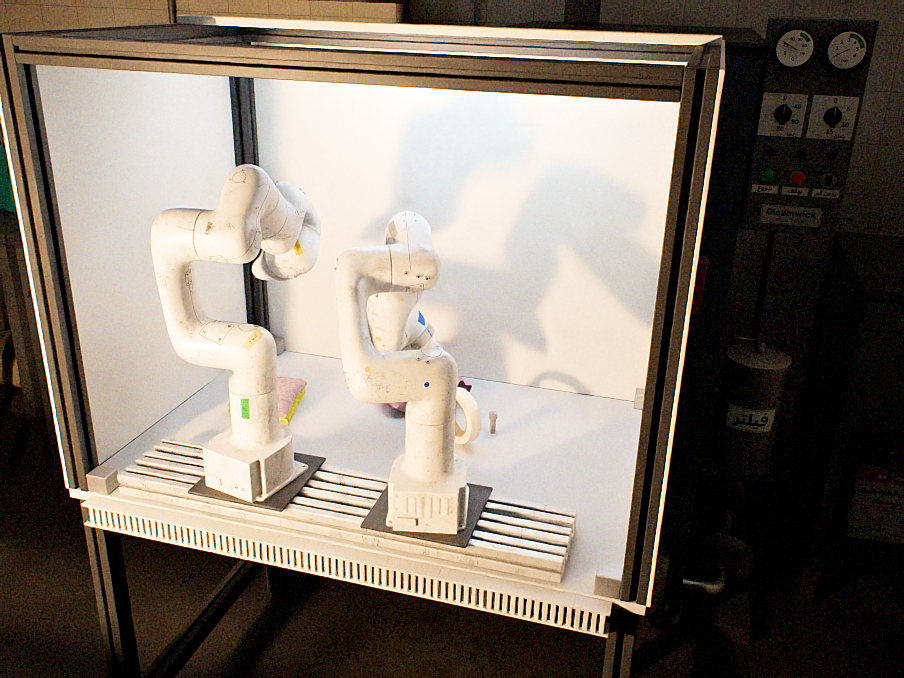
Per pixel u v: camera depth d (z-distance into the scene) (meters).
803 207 1.796
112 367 1.614
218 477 1.448
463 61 1.065
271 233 1.410
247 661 2.171
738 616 2.299
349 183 1.925
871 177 2.546
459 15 2.695
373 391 1.289
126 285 1.623
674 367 1.132
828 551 2.354
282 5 2.836
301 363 2.069
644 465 1.197
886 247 2.383
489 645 2.244
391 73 1.106
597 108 1.713
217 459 1.434
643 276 1.811
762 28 2.480
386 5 2.745
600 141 1.735
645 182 1.739
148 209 1.658
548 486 1.584
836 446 2.224
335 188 1.939
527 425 1.803
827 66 1.689
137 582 2.445
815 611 2.401
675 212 1.059
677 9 2.522
